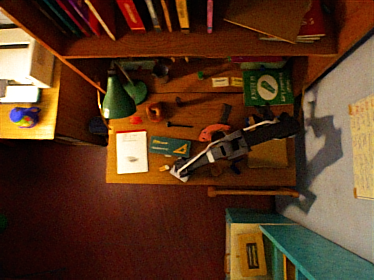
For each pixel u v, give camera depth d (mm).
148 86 1370
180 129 1326
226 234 1785
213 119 1324
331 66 1006
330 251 828
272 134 985
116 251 1968
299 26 823
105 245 1979
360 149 801
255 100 1314
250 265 1238
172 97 1353
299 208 1356
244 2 846
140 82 1349
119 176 1308
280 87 1317
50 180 2078
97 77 1193
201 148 1306
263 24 831
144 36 895
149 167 1306
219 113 1327
